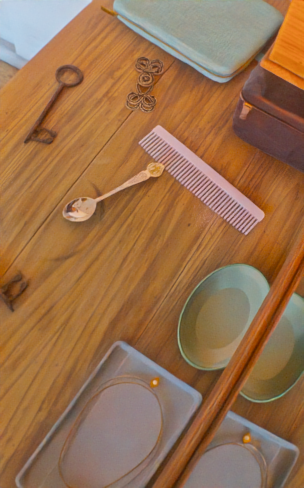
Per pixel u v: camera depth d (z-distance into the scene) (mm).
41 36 1361
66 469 485
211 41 668
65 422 503
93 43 692
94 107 649
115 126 640
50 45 685
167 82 673
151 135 639
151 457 496
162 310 556
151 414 513
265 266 584
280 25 698
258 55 696
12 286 553
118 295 559
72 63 675
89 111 646
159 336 545
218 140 644
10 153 615
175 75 679
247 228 600
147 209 600
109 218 592
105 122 642
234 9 698
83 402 512
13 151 617
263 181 626
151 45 697
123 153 626
